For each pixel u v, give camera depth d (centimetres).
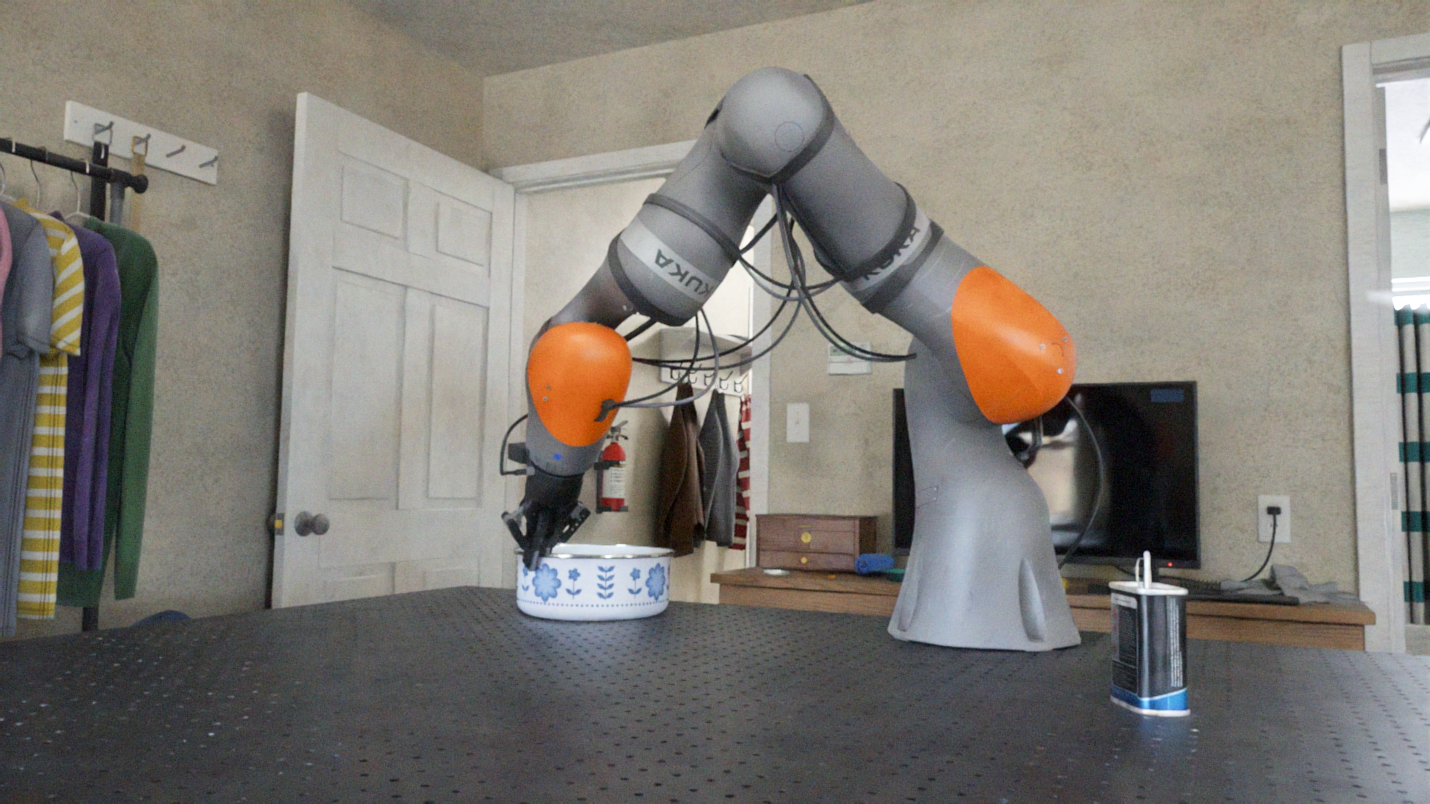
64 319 177.9
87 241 186.4
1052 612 127.9
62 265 178.8
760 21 317.2
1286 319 249.8
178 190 257.6
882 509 289.9
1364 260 242.4
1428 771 73.6
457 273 326.5
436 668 107.0
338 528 278.8
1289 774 72.2
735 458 509.3
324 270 275.8
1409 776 72.2
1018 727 85.0
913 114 294.9
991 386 129.1
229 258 270.5
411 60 332.8
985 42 287.4
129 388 190.9
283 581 261.5
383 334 296.2
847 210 121.7
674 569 483.0
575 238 414.8
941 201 289.4
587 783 67.1
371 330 291.9
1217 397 255.0
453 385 324.2
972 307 126.8
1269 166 254.0
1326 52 250.5
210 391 264.6
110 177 209.4
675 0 304.4
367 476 289.4
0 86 220.6
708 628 140.1
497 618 146.6
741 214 128.4
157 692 92.9
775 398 306.7
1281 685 105.6
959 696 97.2
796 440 302.2
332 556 276.7
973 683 103.8
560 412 129.4
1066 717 89.0
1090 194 272.0
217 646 118.5
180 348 257.3
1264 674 111.9
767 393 306.5
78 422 183.8
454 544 322.9
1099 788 68.0
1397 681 109.0
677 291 125.0
